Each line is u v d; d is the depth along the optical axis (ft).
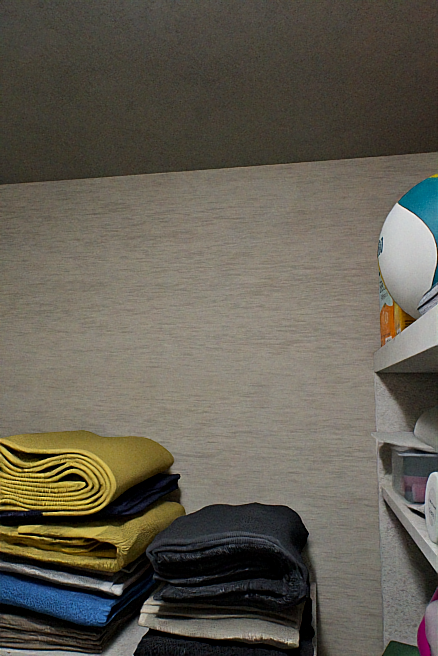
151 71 2.838
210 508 3.110
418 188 2.091
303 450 3.590
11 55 2.725
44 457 2.683
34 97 3.102
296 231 3.828
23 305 4.180
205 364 3.815
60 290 4.135
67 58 2.741
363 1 2.325
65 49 2.671
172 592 2.342
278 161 3.886
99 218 4.161
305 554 3.490
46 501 2.532
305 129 3.423
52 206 4.261
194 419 3.771
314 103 3.122
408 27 2.483
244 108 3.185
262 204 3.910
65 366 4.031
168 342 3.896
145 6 2.371
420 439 2.582
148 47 2.645
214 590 2.316
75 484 2.500
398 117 3.266
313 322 3.706
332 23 2.462
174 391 3.831
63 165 4.005
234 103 3.133
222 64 2.771
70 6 2.378
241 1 2.333
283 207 3.874
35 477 2.553
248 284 3.840
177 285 3.948
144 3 2.353
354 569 3.418
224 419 3.729
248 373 3.743
